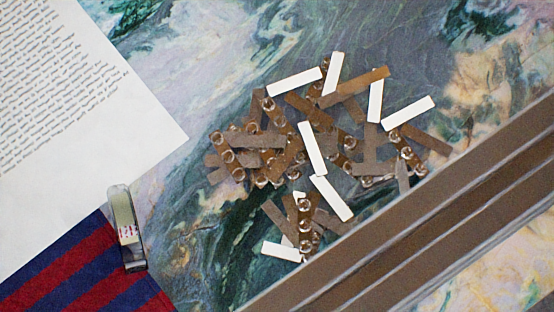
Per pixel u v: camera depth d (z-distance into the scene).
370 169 1.638
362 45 1.687
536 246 1.624
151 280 1.612
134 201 1.640
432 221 0.660
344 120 1.663
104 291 1.609
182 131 1.660
